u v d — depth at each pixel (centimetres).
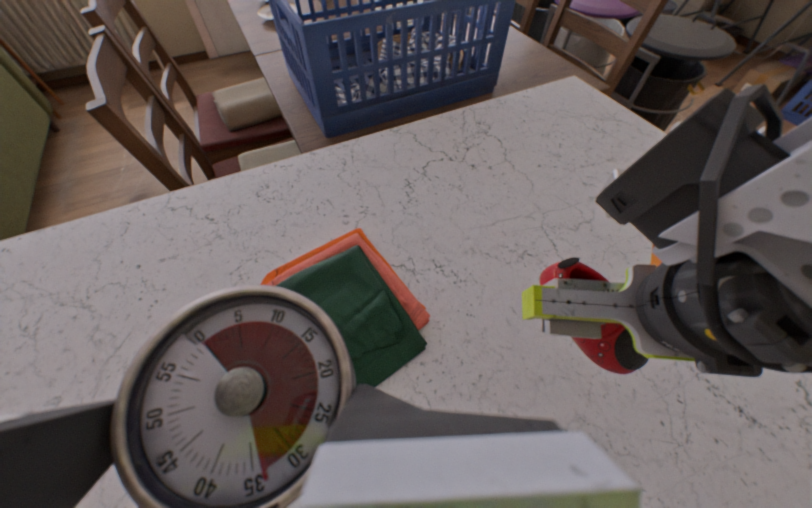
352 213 51.8
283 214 51.6
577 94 72.0
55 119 213.2
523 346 39.4
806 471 32.1
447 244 48.2
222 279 44.8
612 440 33.7
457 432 5.2
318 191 54.6
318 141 77.9
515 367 37.9
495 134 63.7
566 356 38.7
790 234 11.3
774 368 15.0
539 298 22.9
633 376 37.3
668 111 135.9
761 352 13.6
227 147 126.7
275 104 129.3
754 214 11.8
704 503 30.7
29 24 199.7
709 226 12.8
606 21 166.6
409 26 101.5
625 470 32.2
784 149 15.1
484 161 59.0
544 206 52.6
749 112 13.1
